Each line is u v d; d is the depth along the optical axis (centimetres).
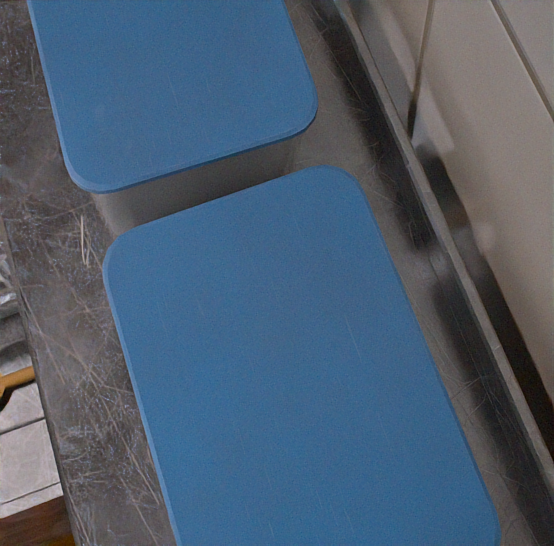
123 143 50.5
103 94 51.7
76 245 57.7
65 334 55.5
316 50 62.9
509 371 50.9
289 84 51.7
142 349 46.0
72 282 56.7
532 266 50.7
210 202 49.1
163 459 43.9
